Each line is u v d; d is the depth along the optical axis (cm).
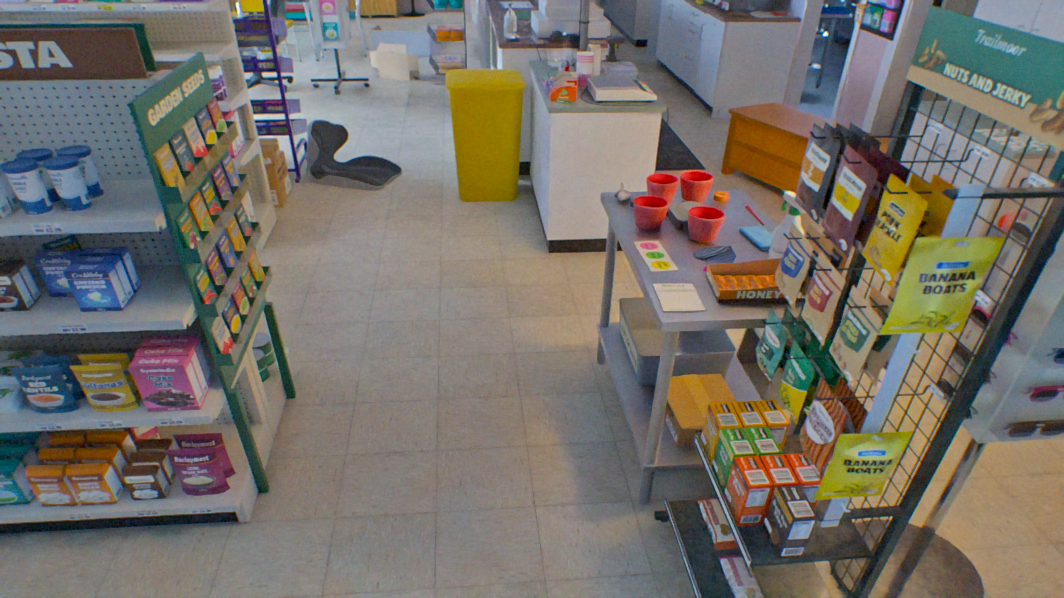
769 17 567.7
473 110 410.7
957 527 229.9
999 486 245.8
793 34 575.6
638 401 251.1
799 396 161.7
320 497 236.7
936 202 118.8
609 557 218.0
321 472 246.6
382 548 219.4
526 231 413.8
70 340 221.2
